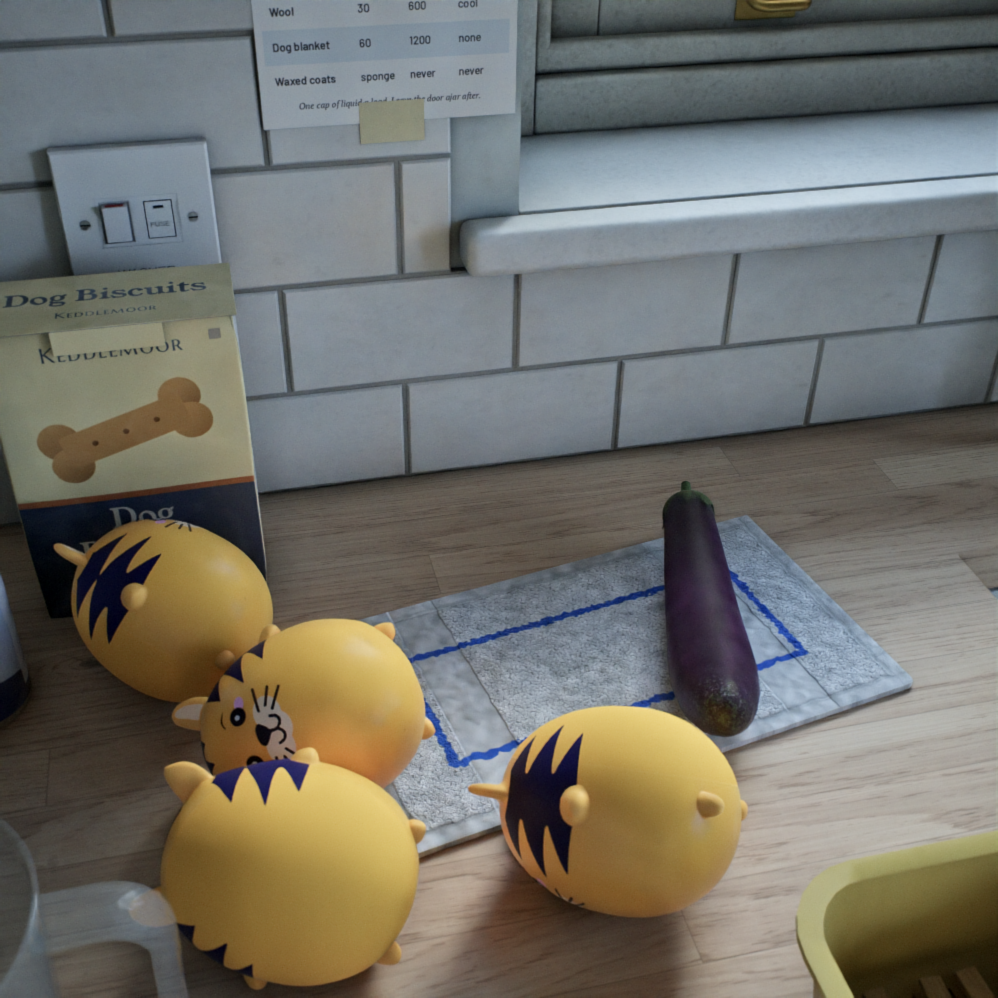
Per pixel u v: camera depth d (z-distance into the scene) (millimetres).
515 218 761
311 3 663
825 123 913
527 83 858
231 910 491
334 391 808
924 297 878
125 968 547
